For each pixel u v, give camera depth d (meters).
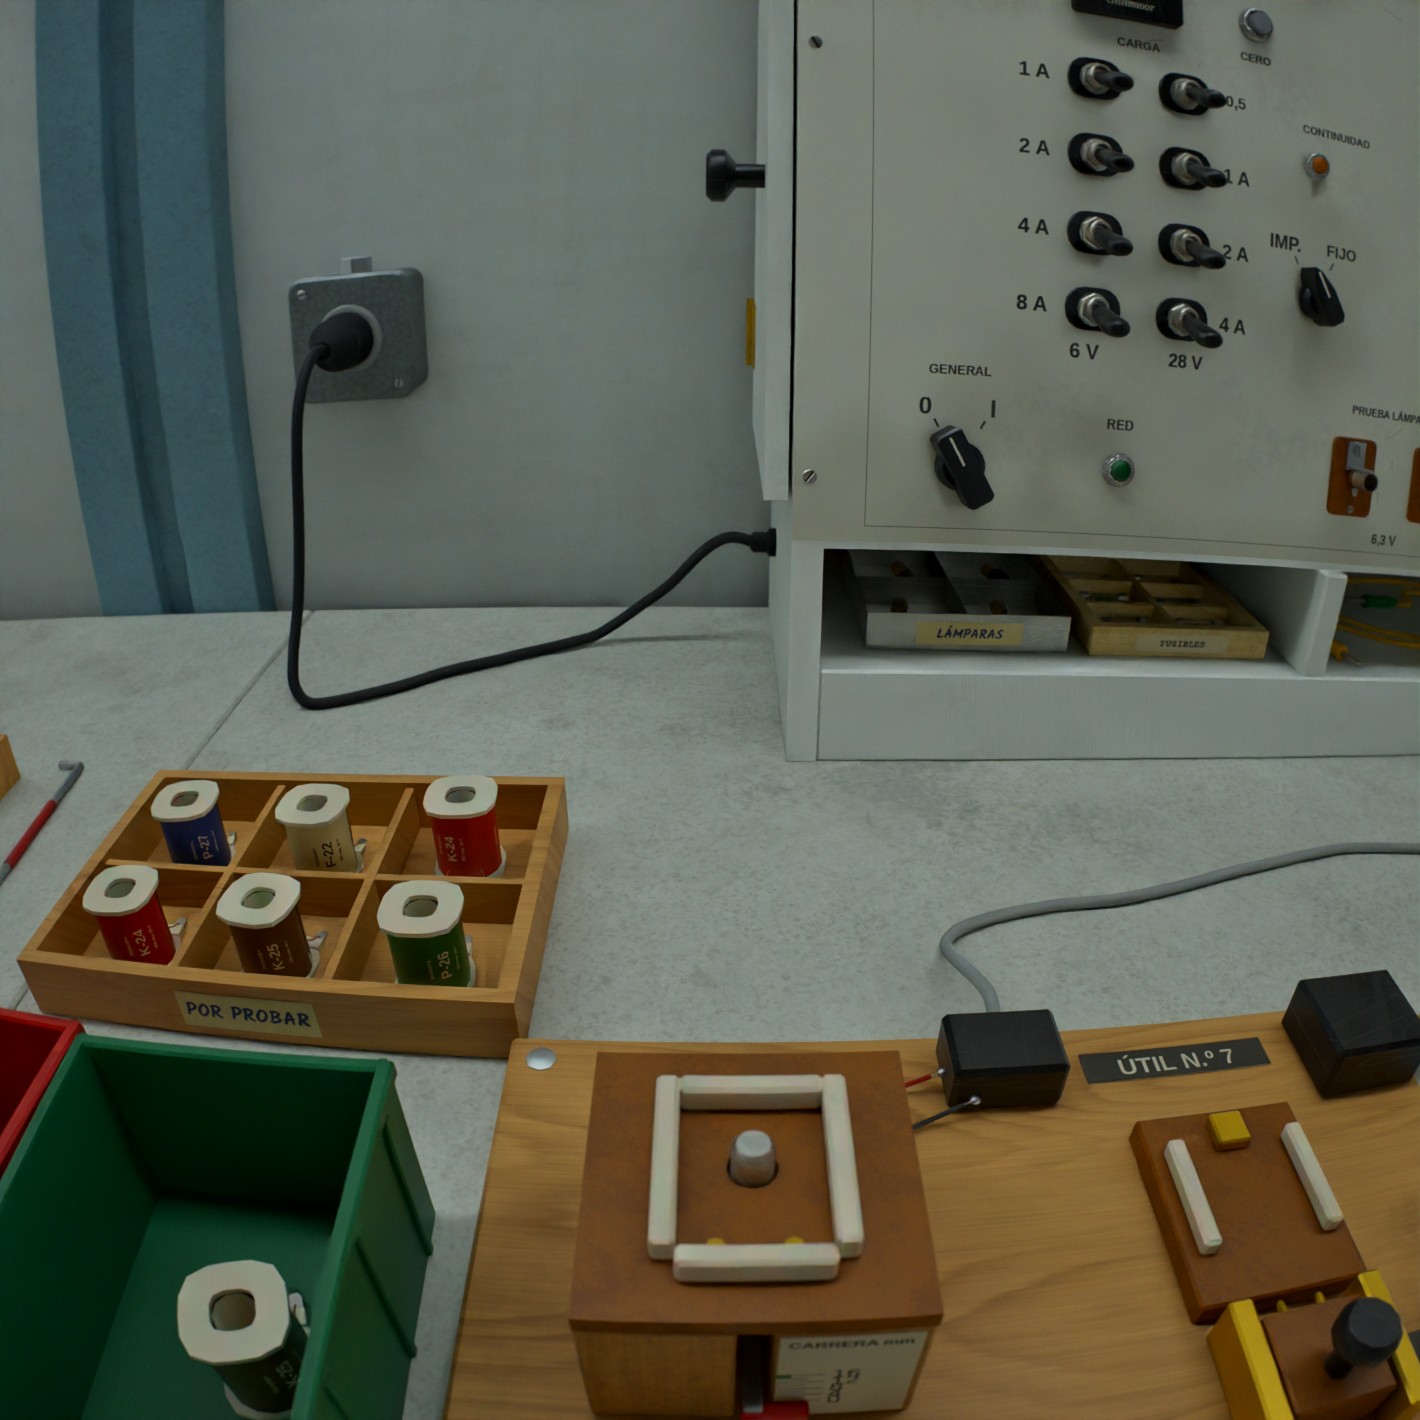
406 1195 0.267
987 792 0.528
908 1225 0.226
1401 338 0.472
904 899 0.451
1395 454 0.495
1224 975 0.399
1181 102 0.430
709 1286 0.212
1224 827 0.497
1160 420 0.492
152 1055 0.259
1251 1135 0.295
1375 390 0.483
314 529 0.746
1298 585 0.545
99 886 0.372
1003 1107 0.327
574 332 0.683
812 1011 0.390
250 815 0.483
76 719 0.585
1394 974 0.391
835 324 0.476
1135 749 0.555
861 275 0.468
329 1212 0.294
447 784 0.450
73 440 0.671
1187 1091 0.327
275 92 0.590
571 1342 0.249
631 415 0.712
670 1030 0.380
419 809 0.481
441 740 0.570
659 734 0.579
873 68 0.432
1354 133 0.433
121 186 0.598
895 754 0.554
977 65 0.430
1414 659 0.572
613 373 0.697
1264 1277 0.246
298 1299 0.260
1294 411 0.489
